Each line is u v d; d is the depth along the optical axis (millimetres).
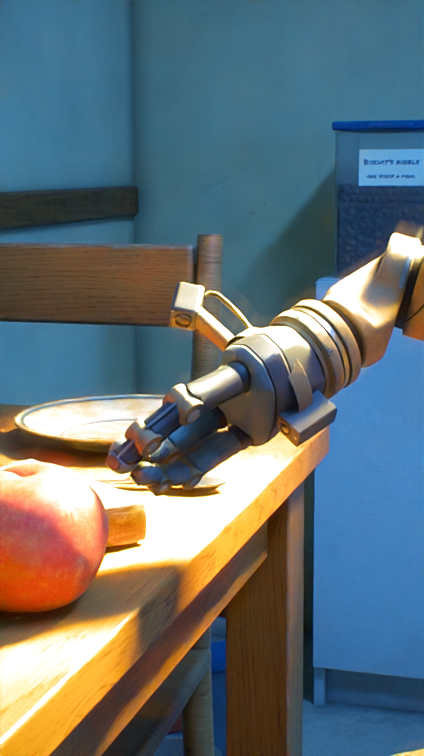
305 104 2426
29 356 2111
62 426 1093
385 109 2383
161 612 701
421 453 2103
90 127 2321
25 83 2050
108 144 2410
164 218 2548
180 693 1238
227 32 2446
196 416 687
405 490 2122
